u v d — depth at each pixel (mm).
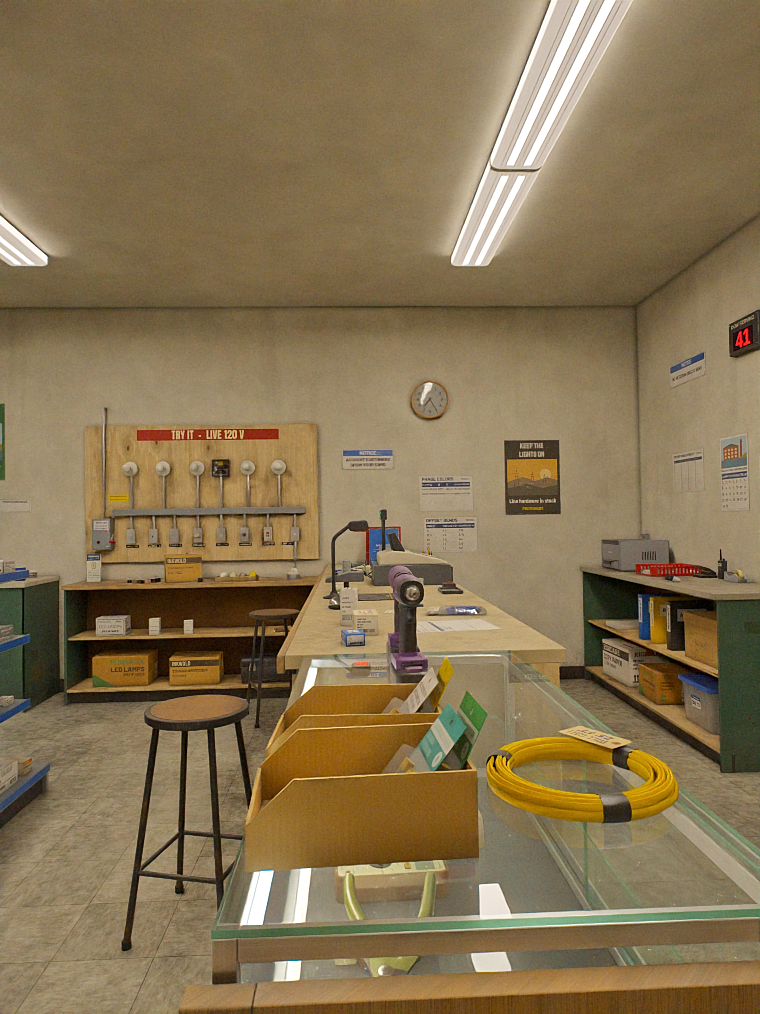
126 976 1957
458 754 770
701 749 3717
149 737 4131
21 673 4725
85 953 2065
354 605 2262
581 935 603
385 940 595
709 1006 569
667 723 4114
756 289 3907
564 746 982
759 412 3896
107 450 5294
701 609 4132
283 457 5351
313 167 3275
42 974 1972
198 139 3019
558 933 602
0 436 5300
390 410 5434
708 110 2862
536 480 5471
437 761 755
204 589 5331
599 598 5417
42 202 3588
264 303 5312
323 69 2563
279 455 5350
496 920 600
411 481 5430
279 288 4974
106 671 4970
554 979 579
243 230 3972
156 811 3072
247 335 5397
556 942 602
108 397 5342
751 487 3984
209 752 2093
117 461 5296
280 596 5354
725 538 4268
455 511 5440
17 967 2005
